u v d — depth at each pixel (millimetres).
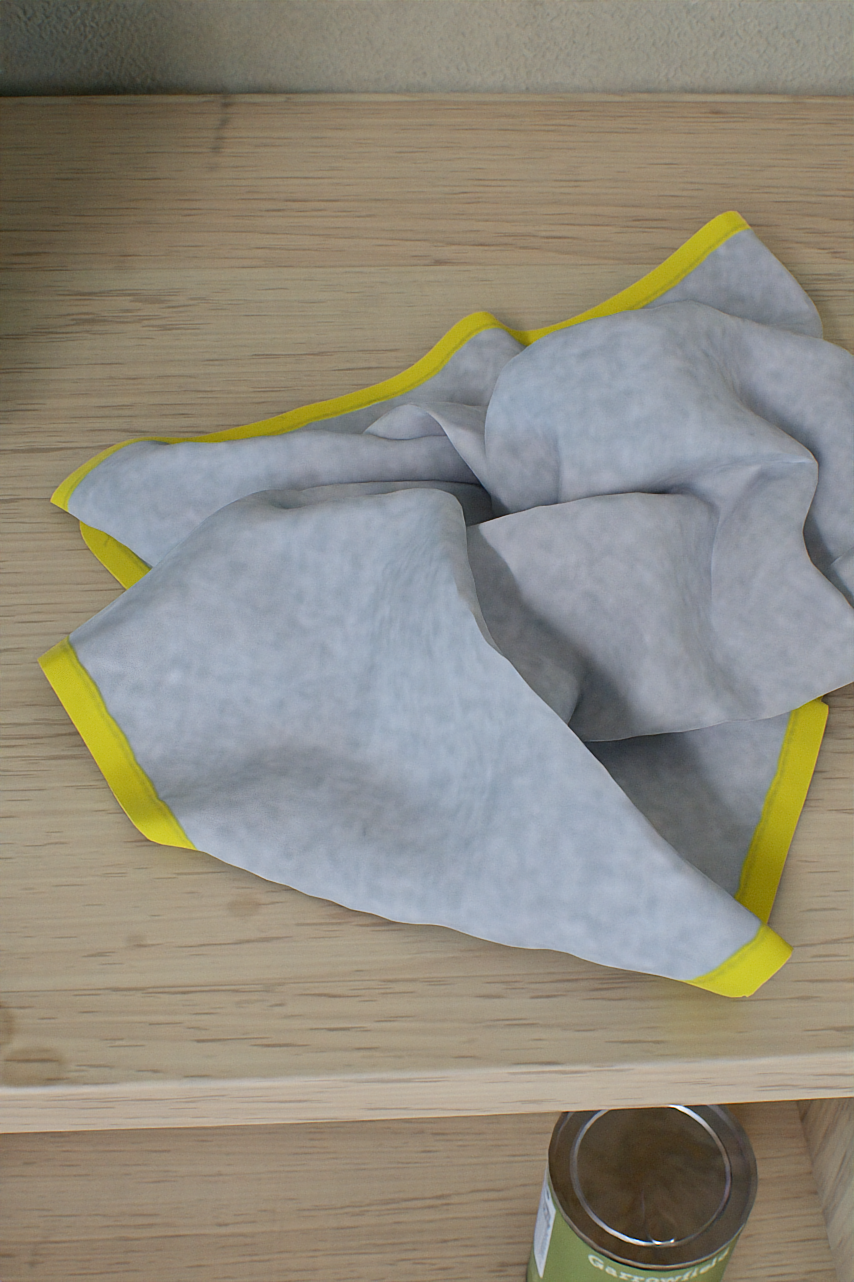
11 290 497
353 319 492
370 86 608
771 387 414
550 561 370
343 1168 684
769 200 548
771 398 414
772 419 414
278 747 366
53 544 418
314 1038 321
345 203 538
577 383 383
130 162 552
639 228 533
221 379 469
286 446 408
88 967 331
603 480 375
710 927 312
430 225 530
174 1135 691
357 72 603
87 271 505
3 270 504
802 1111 702
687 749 374
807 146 575
